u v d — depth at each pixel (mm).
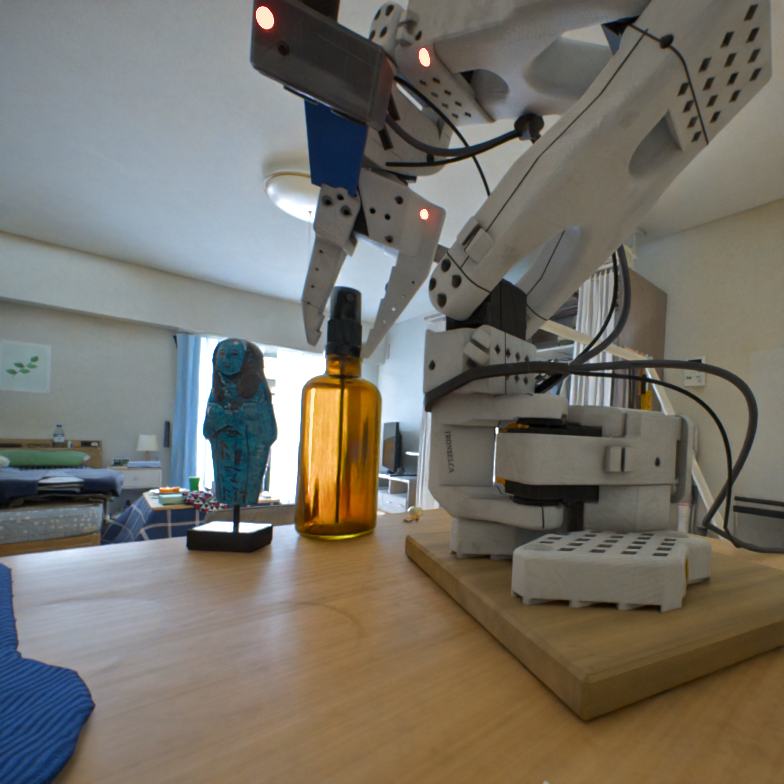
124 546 218
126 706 96
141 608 147
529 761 85
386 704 101
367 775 80
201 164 2286
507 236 150
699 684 115
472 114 216
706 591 157
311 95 145
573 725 96
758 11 121
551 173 138
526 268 3481
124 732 88
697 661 115
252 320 4459
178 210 2791
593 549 144
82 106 1899
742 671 123
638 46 128
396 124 203
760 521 2391
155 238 3231
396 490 4728
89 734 87
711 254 2615
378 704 101
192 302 4082
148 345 3998
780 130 1850
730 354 2524
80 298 3532
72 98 1854
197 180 2438
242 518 1957
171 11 1441
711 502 874
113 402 3841
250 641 127
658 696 109
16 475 2298
